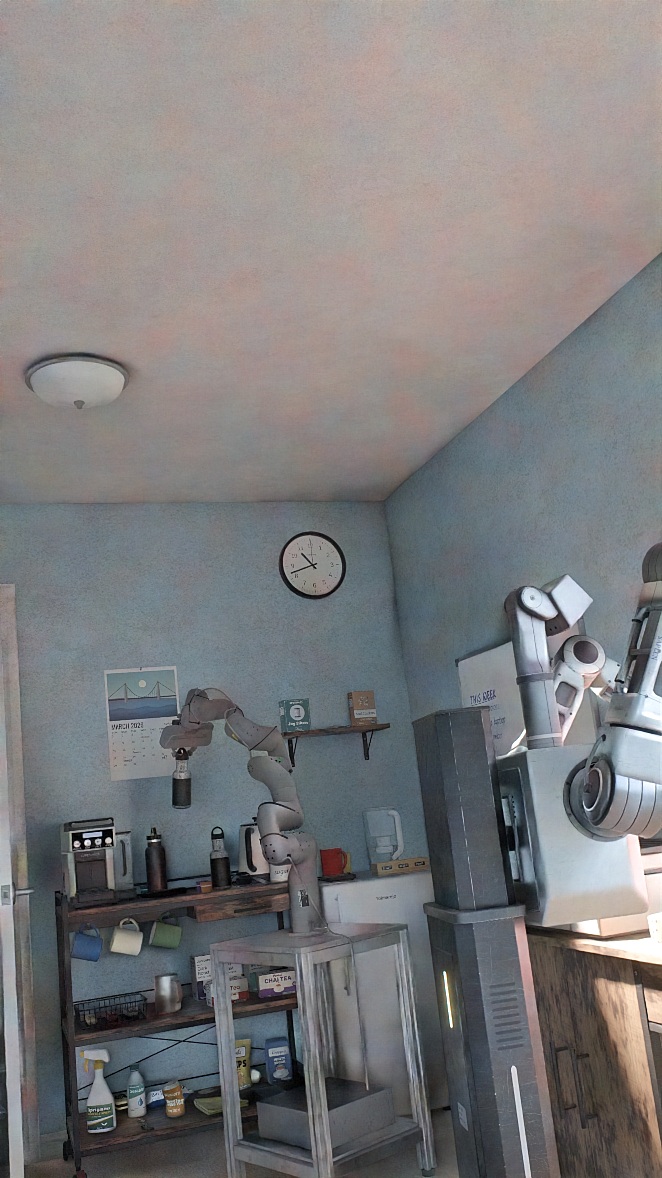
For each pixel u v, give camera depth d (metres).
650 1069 2.114
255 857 3.816
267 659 4.290
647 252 2.696
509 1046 1.527
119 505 4.250
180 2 1.706
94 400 3.007
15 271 2.451
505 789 1.691
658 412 2.737
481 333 3.061
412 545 4.342
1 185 2.127
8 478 3.826
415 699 4.373
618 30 1.883
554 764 1.583
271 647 4.308
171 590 4.233
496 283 2.770
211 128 2.024
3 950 2.890
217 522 4.365
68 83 1.861
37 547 4.104
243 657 4.260
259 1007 3.517
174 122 1.995
